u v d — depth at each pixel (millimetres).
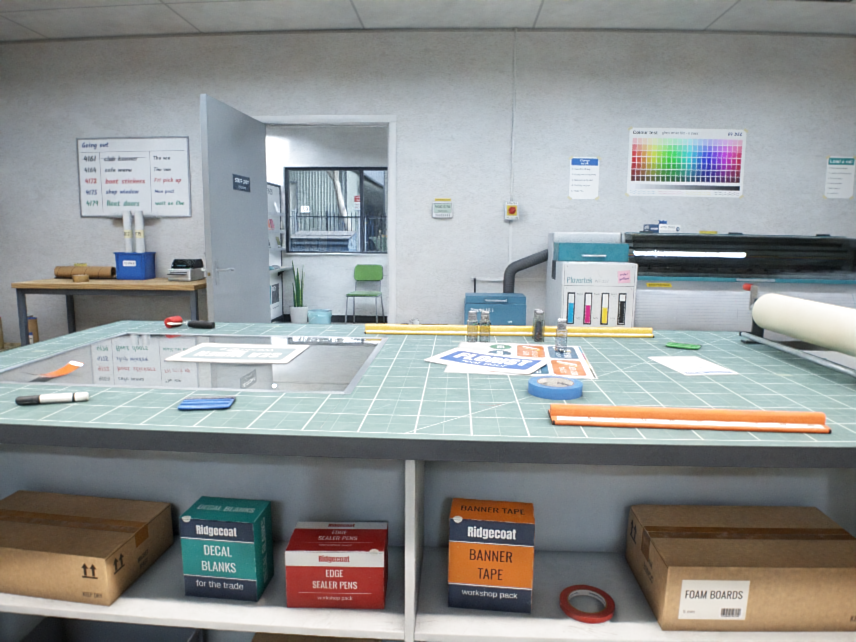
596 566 1304
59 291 3832
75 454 1402
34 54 4164
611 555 1350
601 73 3984
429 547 1383
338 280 7962
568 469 1340
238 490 1392
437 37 4007
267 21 3868
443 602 1172
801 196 4031
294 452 982
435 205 4147
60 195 4309
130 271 4119
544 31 3962
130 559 1199
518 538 1116
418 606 1158
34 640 1320
